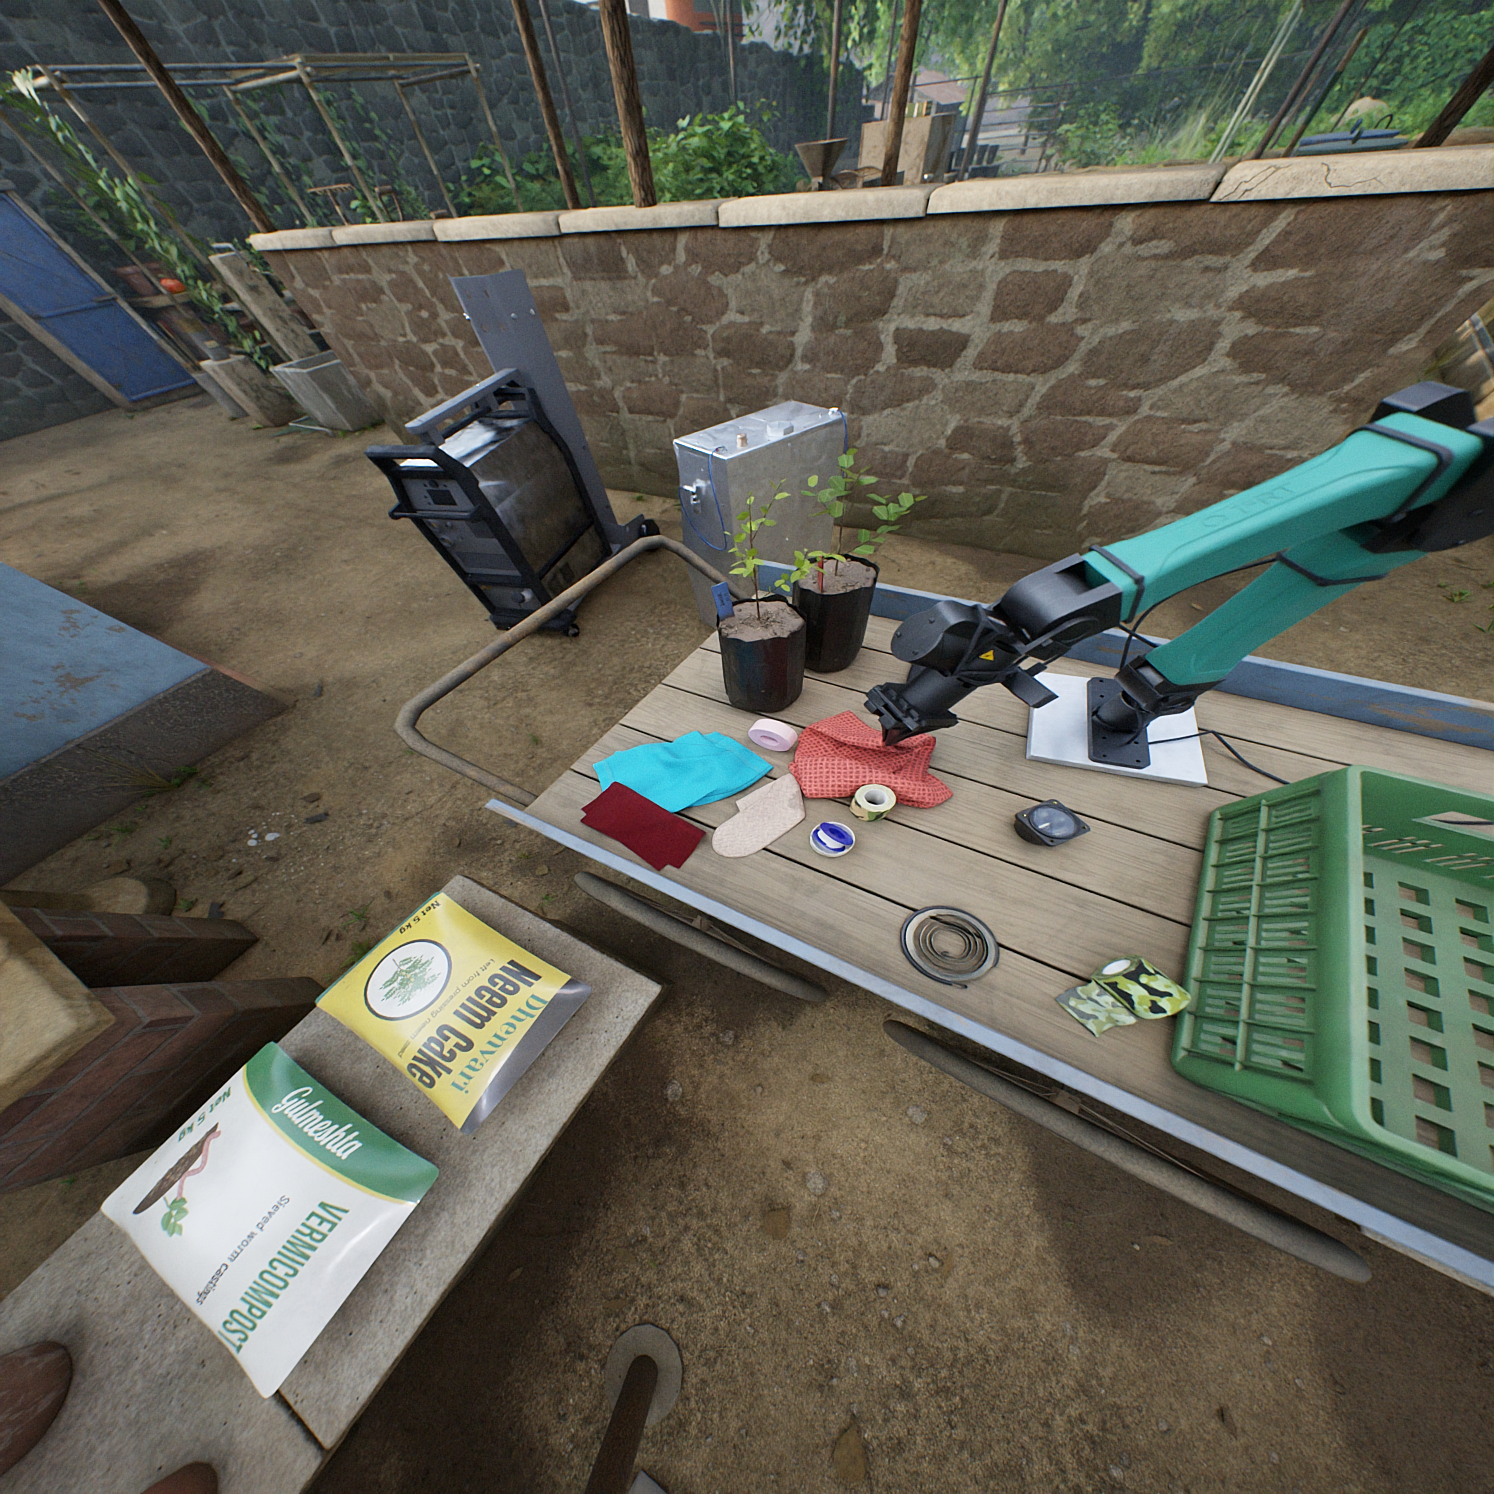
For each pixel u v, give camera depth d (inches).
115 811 63.45
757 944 47.66
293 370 137.09
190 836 61.08
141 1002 34.25
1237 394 54.90
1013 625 16.55
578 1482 29.31
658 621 80.58
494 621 76.94
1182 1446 28.47
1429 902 19.53
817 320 65.46
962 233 52.86
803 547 63.99
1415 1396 28.85
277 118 186.69
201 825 62.02
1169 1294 32.05
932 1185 36.16
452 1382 32.04
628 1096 40.85
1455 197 39.53
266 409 155.84
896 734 20.81
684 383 81.66
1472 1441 27.78
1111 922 20.39
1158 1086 16.99
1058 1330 31.50
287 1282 20.78
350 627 86.63
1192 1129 14.19
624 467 104.26
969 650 15.45
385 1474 29.99
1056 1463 28.46
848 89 409.31
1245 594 16.95
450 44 213.33
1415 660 63.17
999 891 21.54
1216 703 26.96
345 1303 22.38
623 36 52.27
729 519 53.17
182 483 135.91
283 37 178.72
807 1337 32.11
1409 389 11.35
